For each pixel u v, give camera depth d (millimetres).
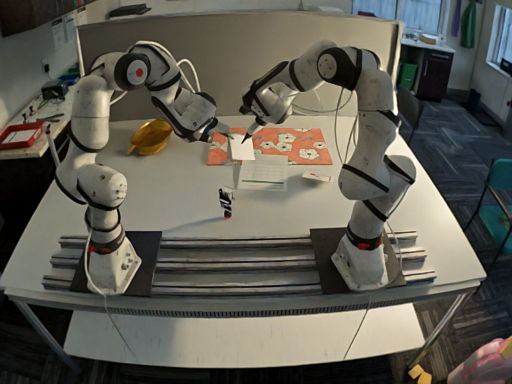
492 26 4015
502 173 1924
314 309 1072
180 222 1365
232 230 1336
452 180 3085
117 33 1738
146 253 1169
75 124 834
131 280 1071
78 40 1723
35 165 1756
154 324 1658
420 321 1896
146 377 1618
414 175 952
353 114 2129
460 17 4245
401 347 1541
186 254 1234
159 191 1519
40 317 1833
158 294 1069
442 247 1252
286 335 1634
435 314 1926
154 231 1256
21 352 1602
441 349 1718
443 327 1354
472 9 4093
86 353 1473
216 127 1382
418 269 1170
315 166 1686
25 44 2133
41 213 1376
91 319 1642
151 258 1152
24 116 1987
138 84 872
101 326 1615
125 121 2069
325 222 1376
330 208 1443
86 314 1663
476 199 2851
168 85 1025
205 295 1075
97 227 968
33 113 2110
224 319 1706
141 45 916
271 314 1075
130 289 1042
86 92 812
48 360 1602
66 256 1139
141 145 1794
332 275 1107
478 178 3124
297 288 1074
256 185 1558
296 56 1894
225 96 2027
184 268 1140
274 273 1173
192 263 1158
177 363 1489
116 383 1565
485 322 1823
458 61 4698
